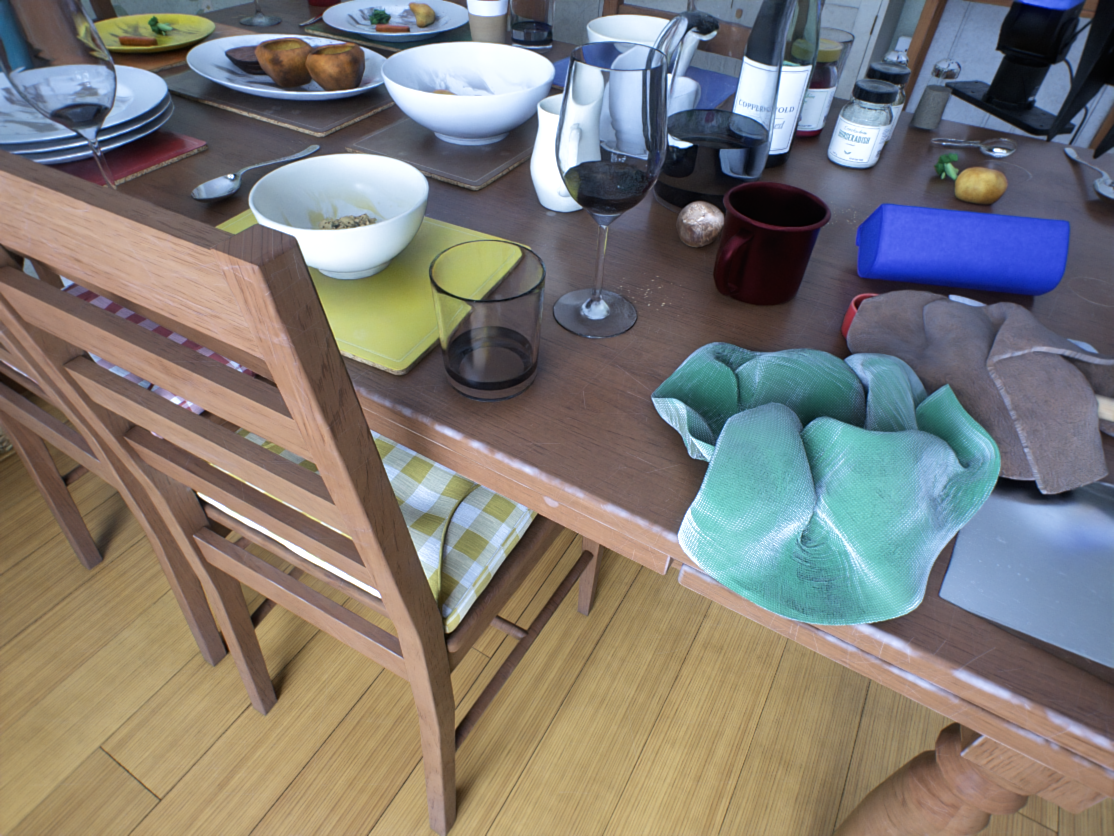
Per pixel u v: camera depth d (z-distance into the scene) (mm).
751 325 573
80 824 934
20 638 1129
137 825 937
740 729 1060
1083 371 508
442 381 506
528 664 1126
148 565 1241
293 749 1016
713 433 471
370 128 864
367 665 1115
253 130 846
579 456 455
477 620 693
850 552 385
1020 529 420
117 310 978
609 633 1172
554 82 1003
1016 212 749
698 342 553
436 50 869
